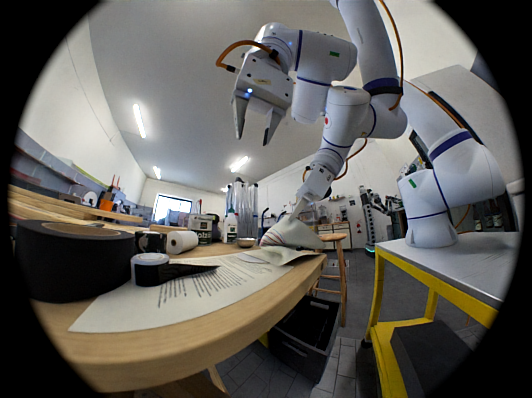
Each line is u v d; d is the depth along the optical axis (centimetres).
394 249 19.4
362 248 187.4
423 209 12.3
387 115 10.2
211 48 58.1
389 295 35.1
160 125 173.2
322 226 259.1
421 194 13.1
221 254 22.0
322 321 37.9
